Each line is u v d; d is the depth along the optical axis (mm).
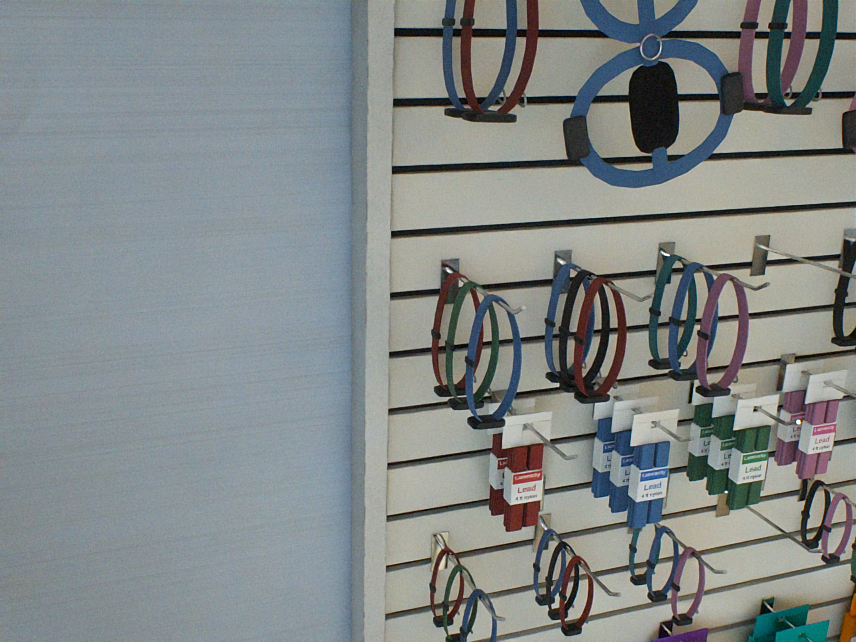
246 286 1151
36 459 1129
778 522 1528
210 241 1119
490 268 1204
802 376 1395
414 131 1113
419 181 1135
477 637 1389
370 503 1232
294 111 1104
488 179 1165
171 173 1079
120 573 1213
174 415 1171
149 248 1097
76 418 1130
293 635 1333
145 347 1132
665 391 1364
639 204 1250
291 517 1273
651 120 1096
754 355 1400
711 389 1201
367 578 1267
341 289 1194
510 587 1380
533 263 1224
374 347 1163
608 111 1192
